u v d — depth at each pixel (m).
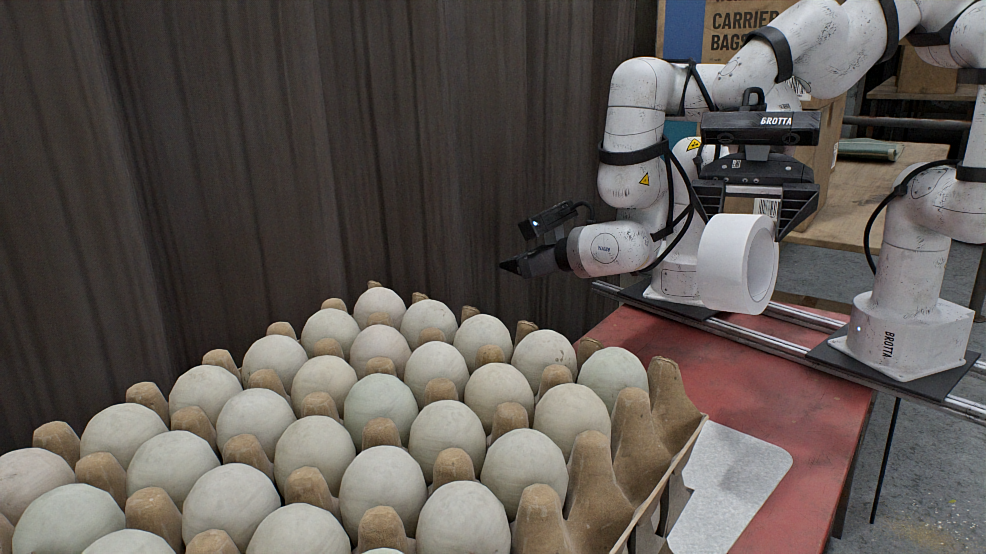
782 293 2.418
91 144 0.569
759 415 0.871
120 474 0.334
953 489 1.794
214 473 0.303
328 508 0.314
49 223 0.571
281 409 0.370
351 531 0.309
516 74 1.095
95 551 0.261
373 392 0.370
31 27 0.522
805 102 1.373
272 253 0.757
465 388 0.395
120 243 0.605
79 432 0.639
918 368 0.900
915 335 0.884
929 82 3.806
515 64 1.088
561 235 0.987
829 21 0.751
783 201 0.715
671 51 1.509
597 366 0.395
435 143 0.933
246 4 0.661
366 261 0.970
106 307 0.613
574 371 0.425
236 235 0.745
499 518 0.285
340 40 0.858
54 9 0.527
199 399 0.384
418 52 0.885
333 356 0.414
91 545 0.268
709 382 0.955
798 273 3.321
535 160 1.279
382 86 0.896
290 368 0.427
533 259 0.960
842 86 0.791
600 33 1.377
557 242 0.977
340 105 0.882
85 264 0.593
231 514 0.291
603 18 1.367
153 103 0.668
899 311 0.902
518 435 0.322
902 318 0.898
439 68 0.902
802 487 0.736
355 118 0.899
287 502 0.307
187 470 0.324
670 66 0.906
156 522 0.297
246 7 0.662
